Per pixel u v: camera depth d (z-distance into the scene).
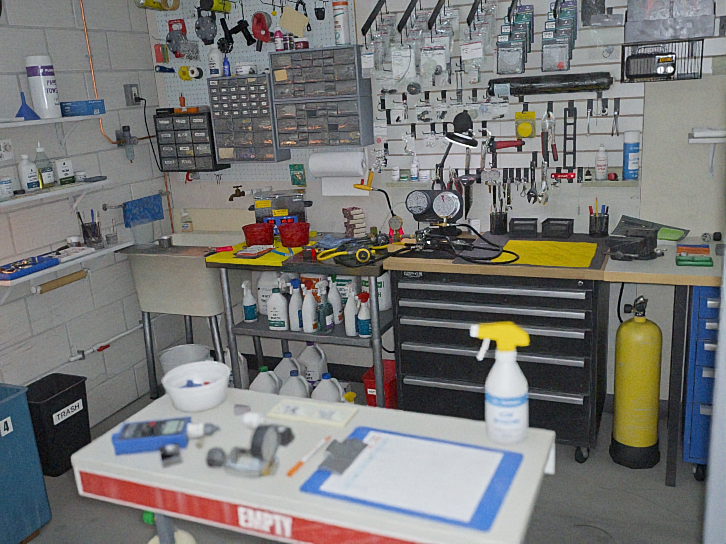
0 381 3.204
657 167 3.123
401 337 3.182
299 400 1.457
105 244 3.531
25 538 2.780
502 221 3.383
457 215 3.372
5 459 2.653
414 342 3.162
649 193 3.166
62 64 3.440
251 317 3.587
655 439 3.012
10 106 3.183
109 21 3.708
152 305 3.794
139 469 1.232
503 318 2.961
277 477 1.177
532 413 3.028
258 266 3.336
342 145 3.504
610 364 3.453
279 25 3.634
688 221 3.133
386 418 1.355
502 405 1.206
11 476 2.682
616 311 3.370
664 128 3.068
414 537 1.032
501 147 3.296
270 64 3.538
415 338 3.155
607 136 3.152
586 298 2.798
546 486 2.935
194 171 3.904
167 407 1.467
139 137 3.957
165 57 3.897
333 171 3.553
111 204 3.786
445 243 3.202
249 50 3.742
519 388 1.202
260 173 3.925
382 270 3.123
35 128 3.313
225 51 3.801
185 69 3.881
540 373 2.963
